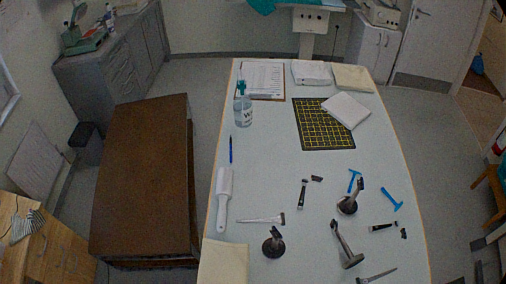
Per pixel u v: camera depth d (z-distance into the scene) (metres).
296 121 1.037
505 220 1.391
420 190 1.778
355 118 1.019
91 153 1.870
